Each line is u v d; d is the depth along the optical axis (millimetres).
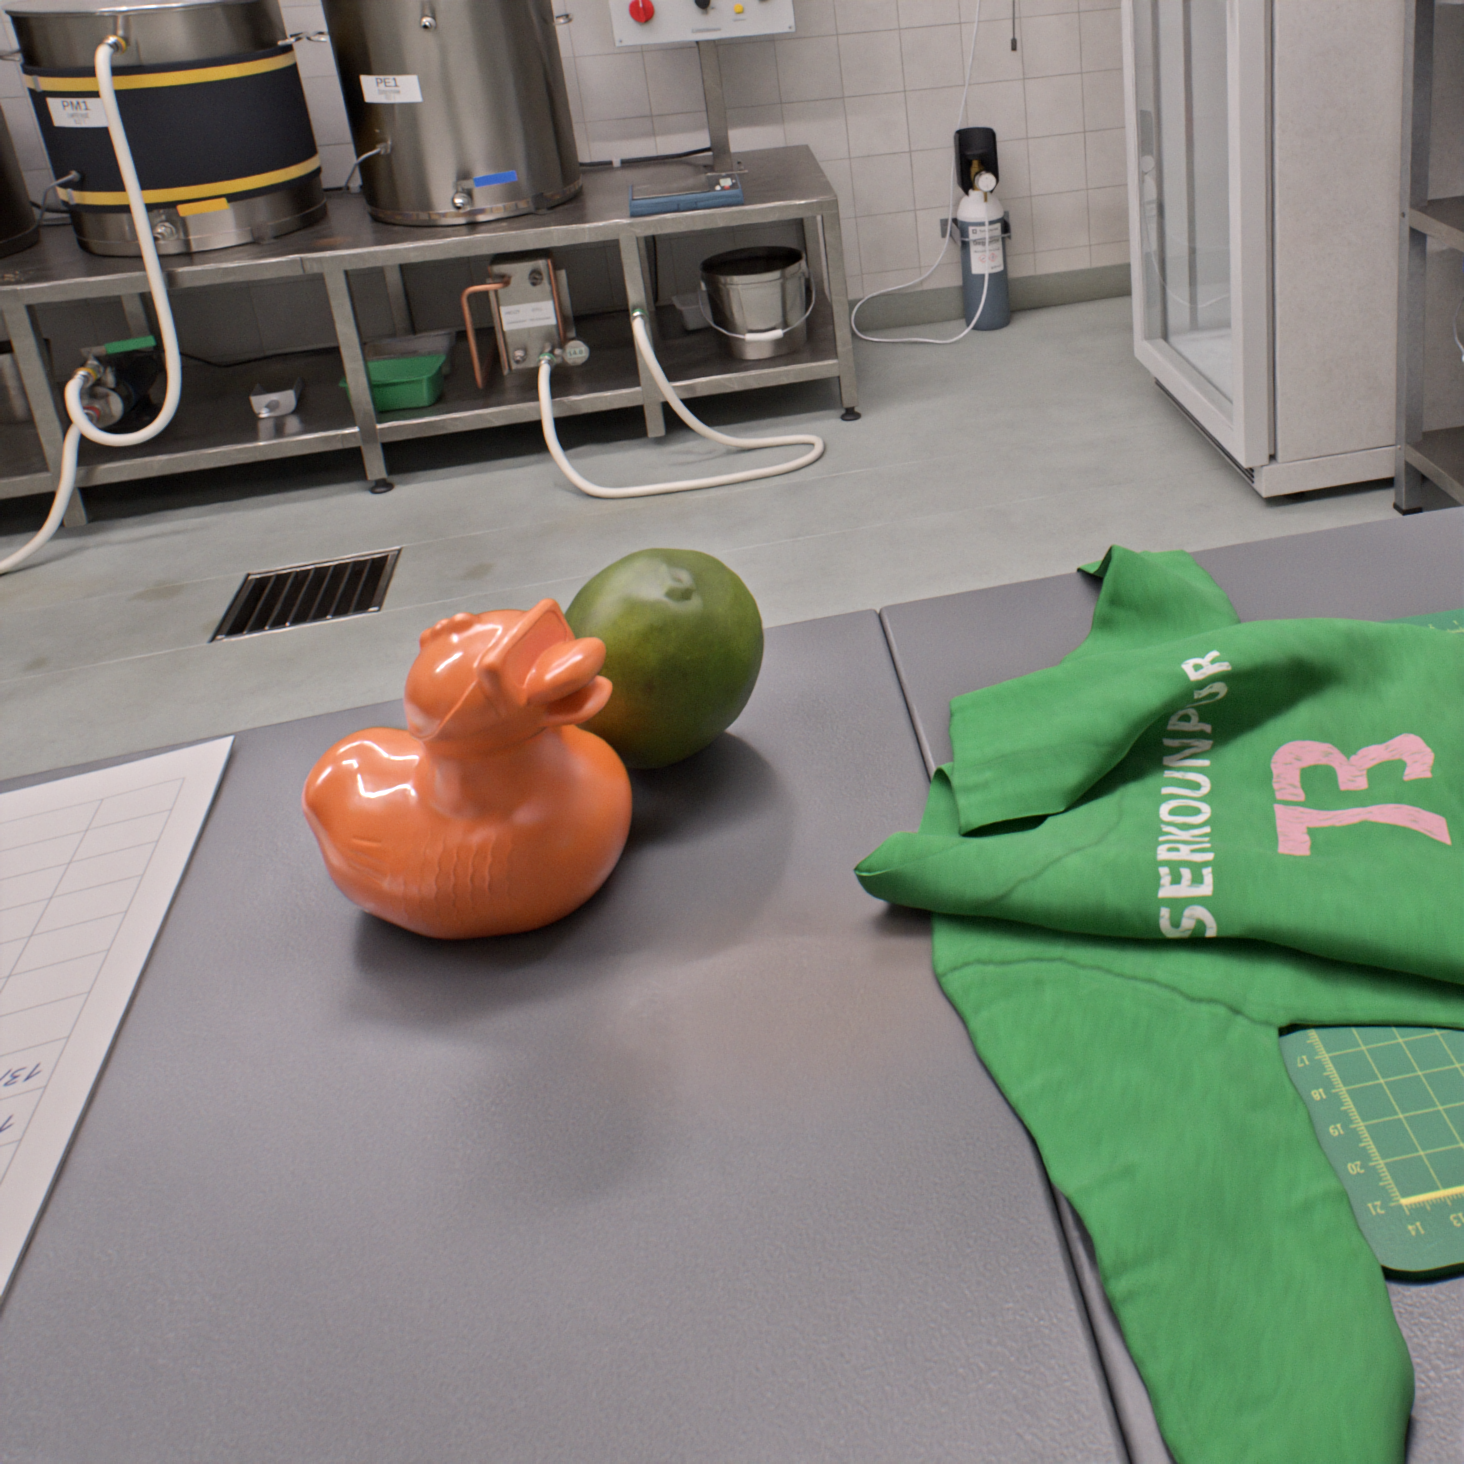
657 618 489
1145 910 421
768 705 552
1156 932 419
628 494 2864
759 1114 383
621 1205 363
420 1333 340
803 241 3628
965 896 431
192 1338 346
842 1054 398
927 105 3604
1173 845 439
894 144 3612
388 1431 322
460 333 3447
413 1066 408
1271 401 2586
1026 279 3789
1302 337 2551
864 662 575
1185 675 502
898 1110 380
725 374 3078
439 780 441
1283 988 401
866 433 3095
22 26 2772
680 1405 320
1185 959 415
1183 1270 332
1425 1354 320
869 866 442
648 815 497
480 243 2885
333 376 3227
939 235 3706
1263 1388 311
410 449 3183
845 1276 342
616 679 483
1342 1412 296
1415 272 2461
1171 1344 320
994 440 3016
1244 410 2565
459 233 2904
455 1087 400
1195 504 2683
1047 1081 381
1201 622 572
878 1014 409
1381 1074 379
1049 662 566
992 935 429
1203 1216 342
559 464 2889
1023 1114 374
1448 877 420
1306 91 2422
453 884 435
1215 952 415
